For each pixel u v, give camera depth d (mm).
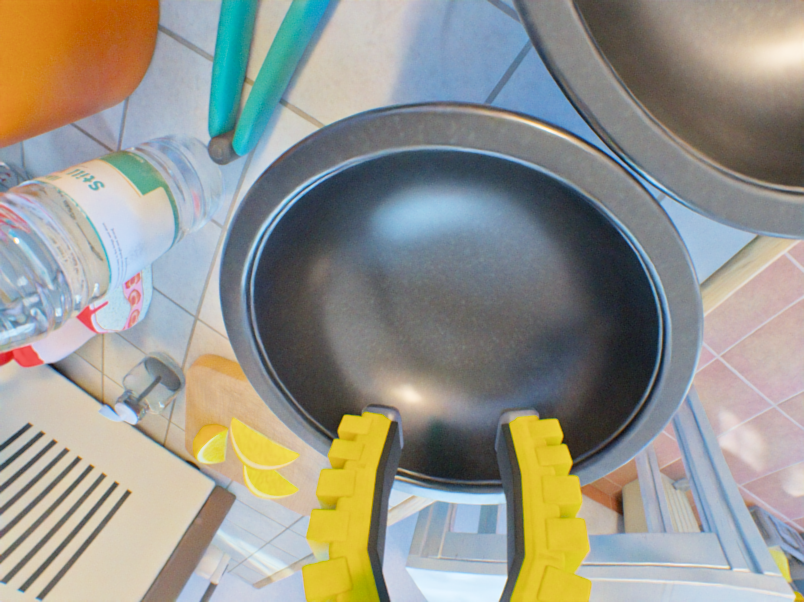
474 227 208
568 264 196
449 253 221
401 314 247
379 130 123
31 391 403
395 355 254
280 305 208
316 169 136
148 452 436
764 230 107
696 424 480
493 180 179
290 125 220
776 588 310
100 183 169
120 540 361
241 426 359
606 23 127
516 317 229
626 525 1465
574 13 93
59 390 422
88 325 265
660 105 128
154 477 422
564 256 195
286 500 428
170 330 346
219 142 209
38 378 416
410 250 225
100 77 183
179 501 419
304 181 139
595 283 188
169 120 235
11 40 132
